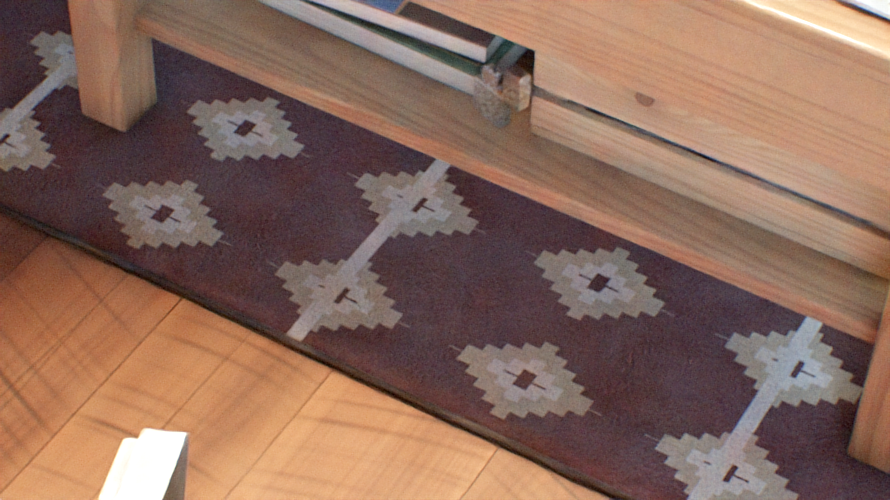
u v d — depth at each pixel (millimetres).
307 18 2009
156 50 2183
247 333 1926
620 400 1871
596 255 1995
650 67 1675
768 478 1814
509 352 1908
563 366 1897
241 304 1941
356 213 2025
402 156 2082
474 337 1918
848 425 1857
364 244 1997
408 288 1958
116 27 1998
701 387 1883
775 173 1787
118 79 2042
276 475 1814
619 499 1800
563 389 1879
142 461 236
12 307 1940
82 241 1990
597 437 1842
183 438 242
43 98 2128
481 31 1936
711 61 1637
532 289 1962
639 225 1838
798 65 1594
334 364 1894
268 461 1824
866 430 1797
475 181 2060
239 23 2013
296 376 1891
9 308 1939
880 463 1814
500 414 1857
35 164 2061
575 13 1681
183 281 1960
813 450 1836
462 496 1804
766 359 1909
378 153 2084
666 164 1848
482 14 1736
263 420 1856
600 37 1683
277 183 2051
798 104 1618
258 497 1797
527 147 1903
